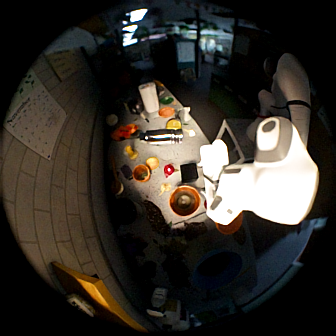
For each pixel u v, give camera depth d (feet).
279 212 0.197
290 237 1.929
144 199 1.729
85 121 1.764
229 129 2.227
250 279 0.650
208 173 0.860
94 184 1.554
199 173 1.784
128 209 1.672
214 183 0.725
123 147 2.229
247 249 1.058
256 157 0.385
